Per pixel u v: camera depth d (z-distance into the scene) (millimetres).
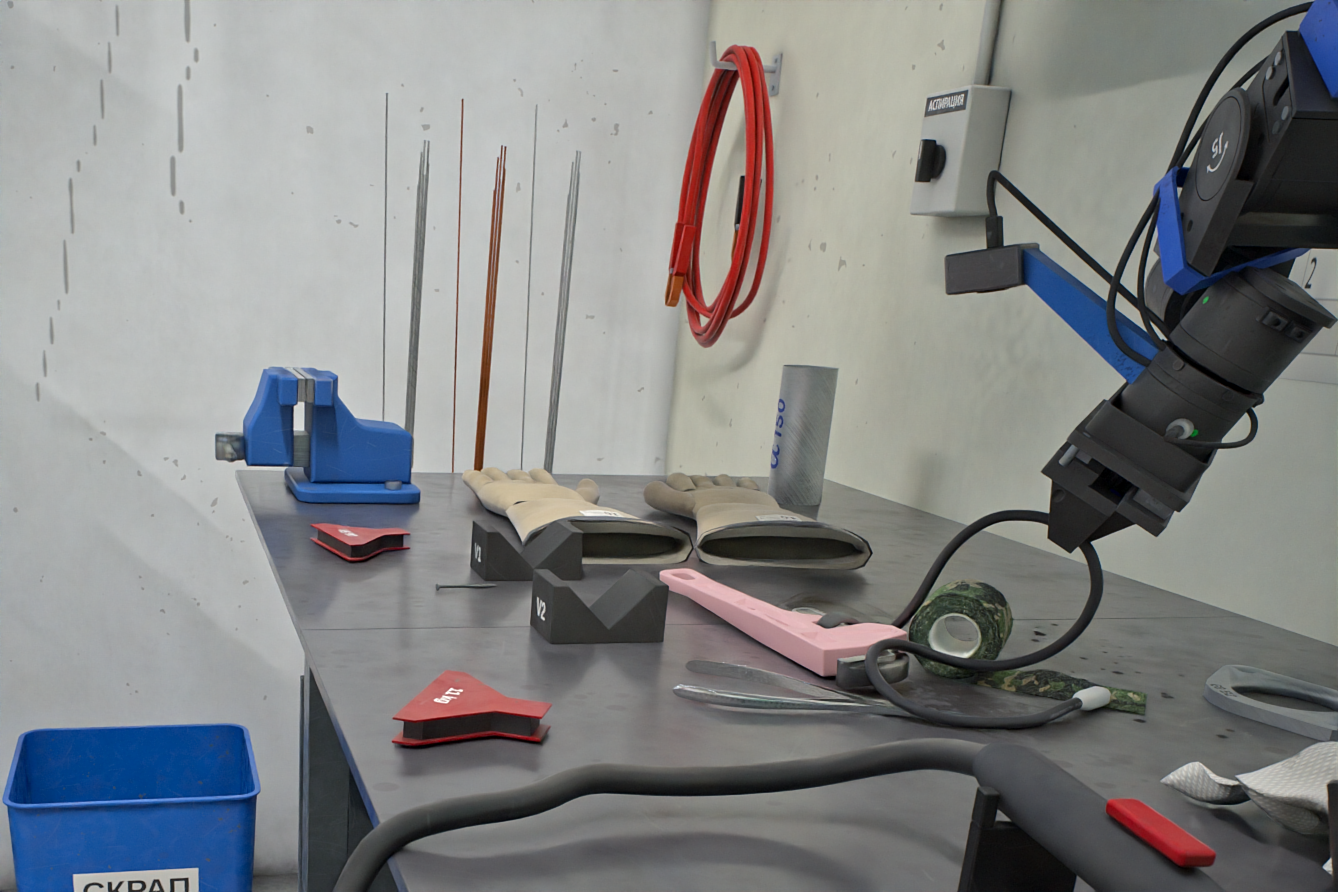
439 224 2144
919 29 1555
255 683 2327
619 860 542
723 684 786
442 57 2064
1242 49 1099
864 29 1673
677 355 2292
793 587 1049
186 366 2130
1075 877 496
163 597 2243
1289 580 1066
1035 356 1365
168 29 1970
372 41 2035
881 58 1636
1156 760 690
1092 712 766
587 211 2189
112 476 2160
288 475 1409
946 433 1522
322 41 2020
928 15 1536
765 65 1900
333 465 1352
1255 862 569
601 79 2126
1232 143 624
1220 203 633
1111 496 724
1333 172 608
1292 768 581
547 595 857
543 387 2268
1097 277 1273
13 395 2087
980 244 1451
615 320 2258
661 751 669
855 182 1703
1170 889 395
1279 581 1076
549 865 534
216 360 2137
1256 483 1096
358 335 2173
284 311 2135
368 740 666
